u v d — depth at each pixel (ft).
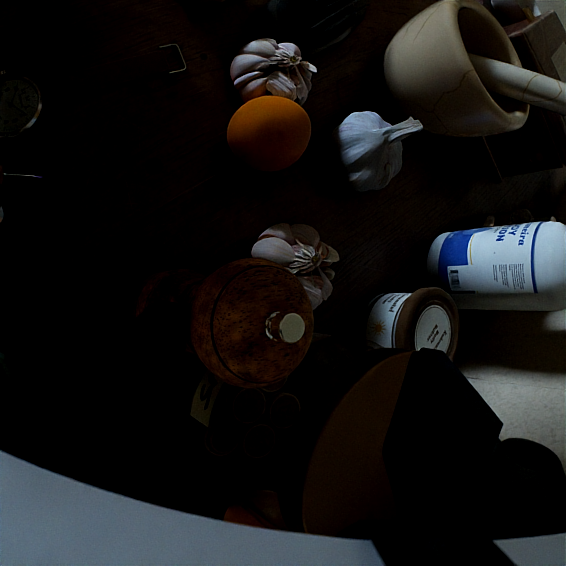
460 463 0.210
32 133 0.658
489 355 1.321
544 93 0.933
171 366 0.295
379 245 1.126
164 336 0.264
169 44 0.794
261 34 0.932
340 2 0.987
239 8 0.897
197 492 0.834
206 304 0.474
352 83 1.091
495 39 1.031
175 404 0.327
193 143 0.843
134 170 0.776
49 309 0.686
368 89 1.125
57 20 0.659
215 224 0.872
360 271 1.087
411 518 0.239
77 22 0.685
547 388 1.043
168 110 0.811
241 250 0.904
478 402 0.229
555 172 1.918
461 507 0.194
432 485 0.224
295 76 0.866
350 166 0.969
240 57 0.827
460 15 0.976
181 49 0.821
